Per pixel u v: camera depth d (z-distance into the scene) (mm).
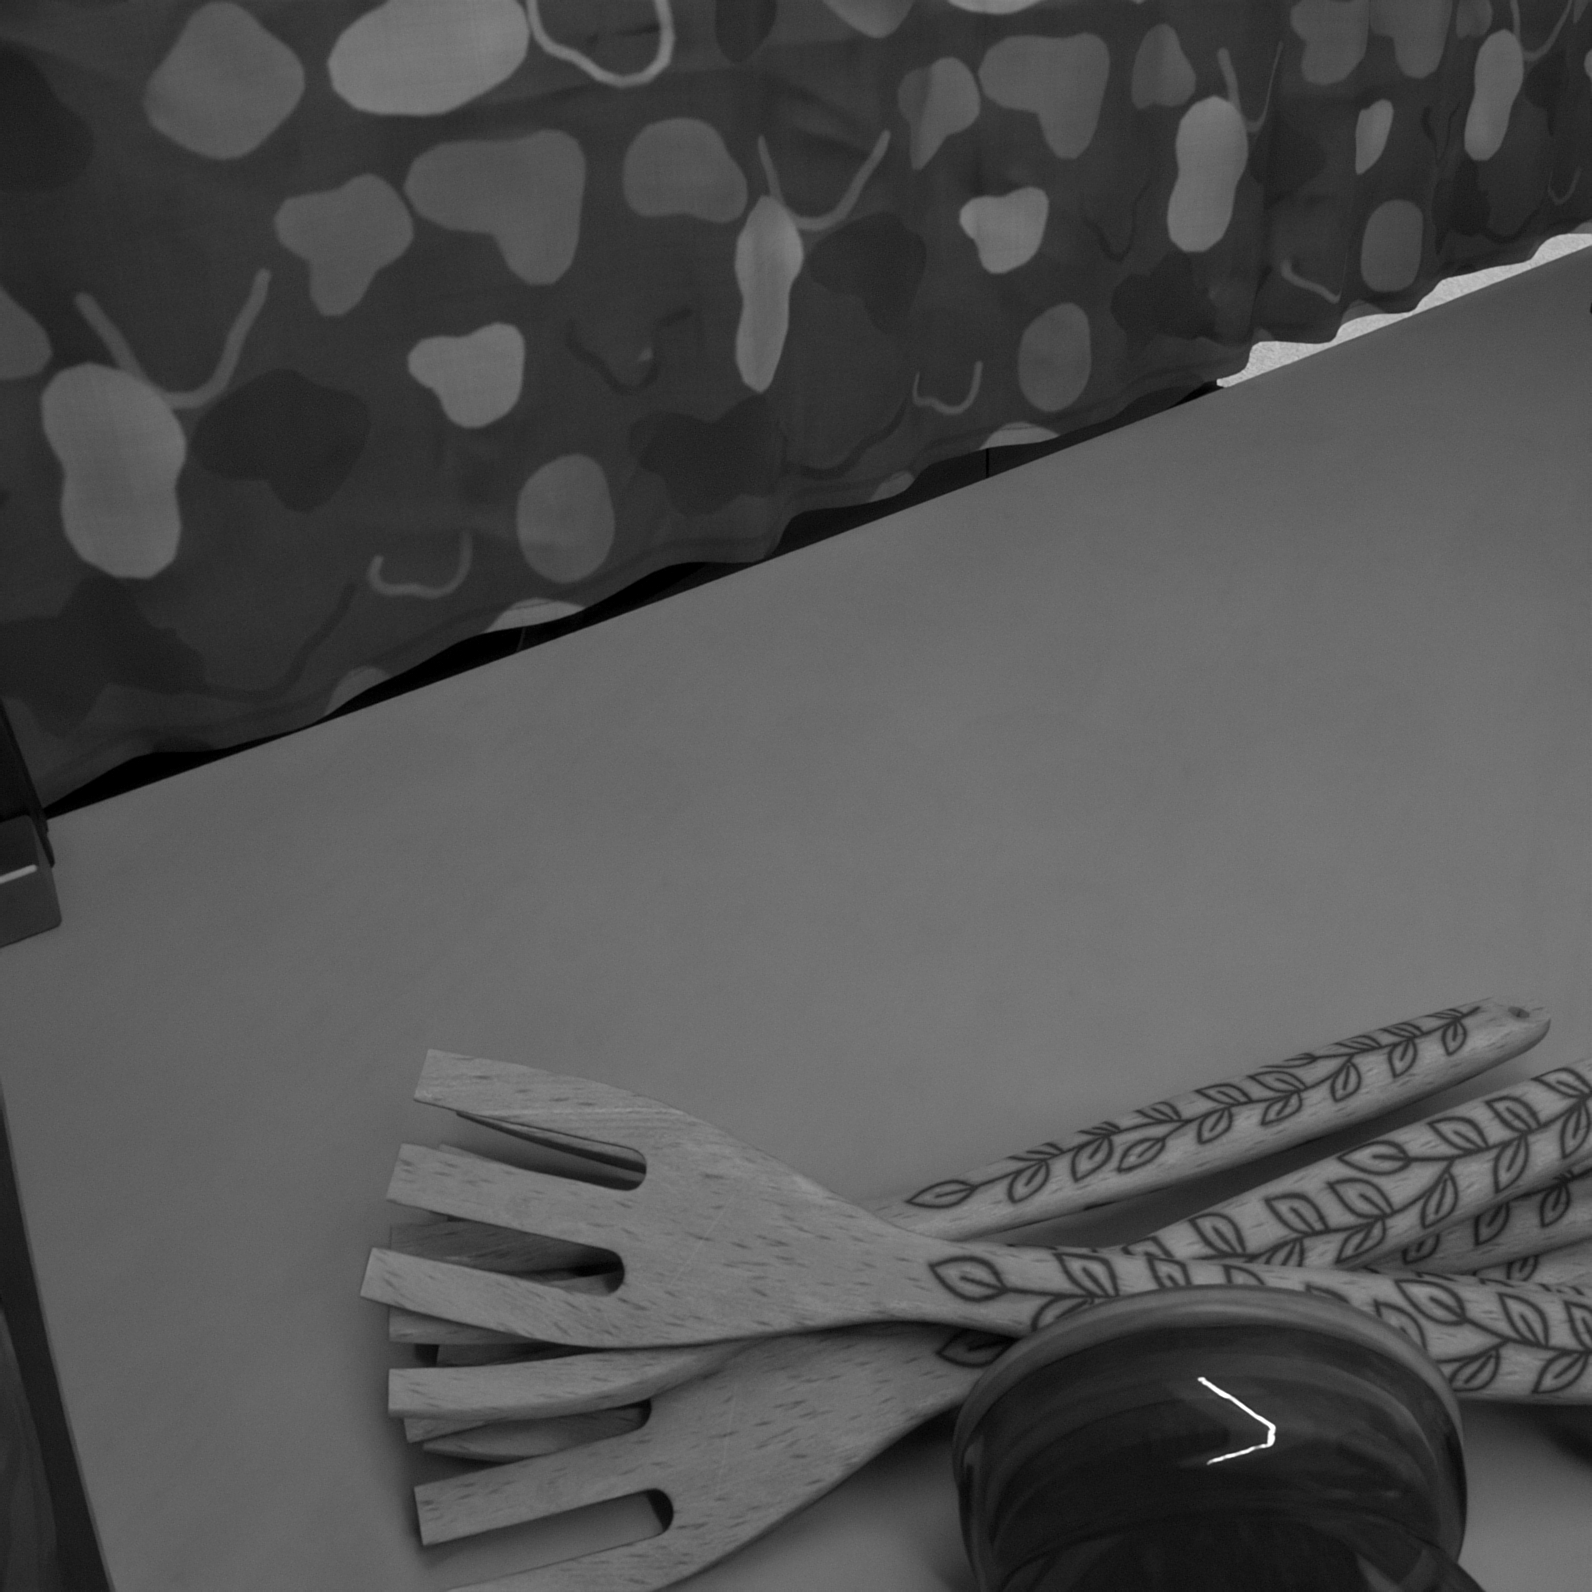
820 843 483
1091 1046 407
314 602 524
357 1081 389
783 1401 286
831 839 485
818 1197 295
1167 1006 420
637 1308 283
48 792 484
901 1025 414
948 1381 286
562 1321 281
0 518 453
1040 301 708
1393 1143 305
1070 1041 409
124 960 424
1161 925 449
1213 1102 345
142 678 501
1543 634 586
